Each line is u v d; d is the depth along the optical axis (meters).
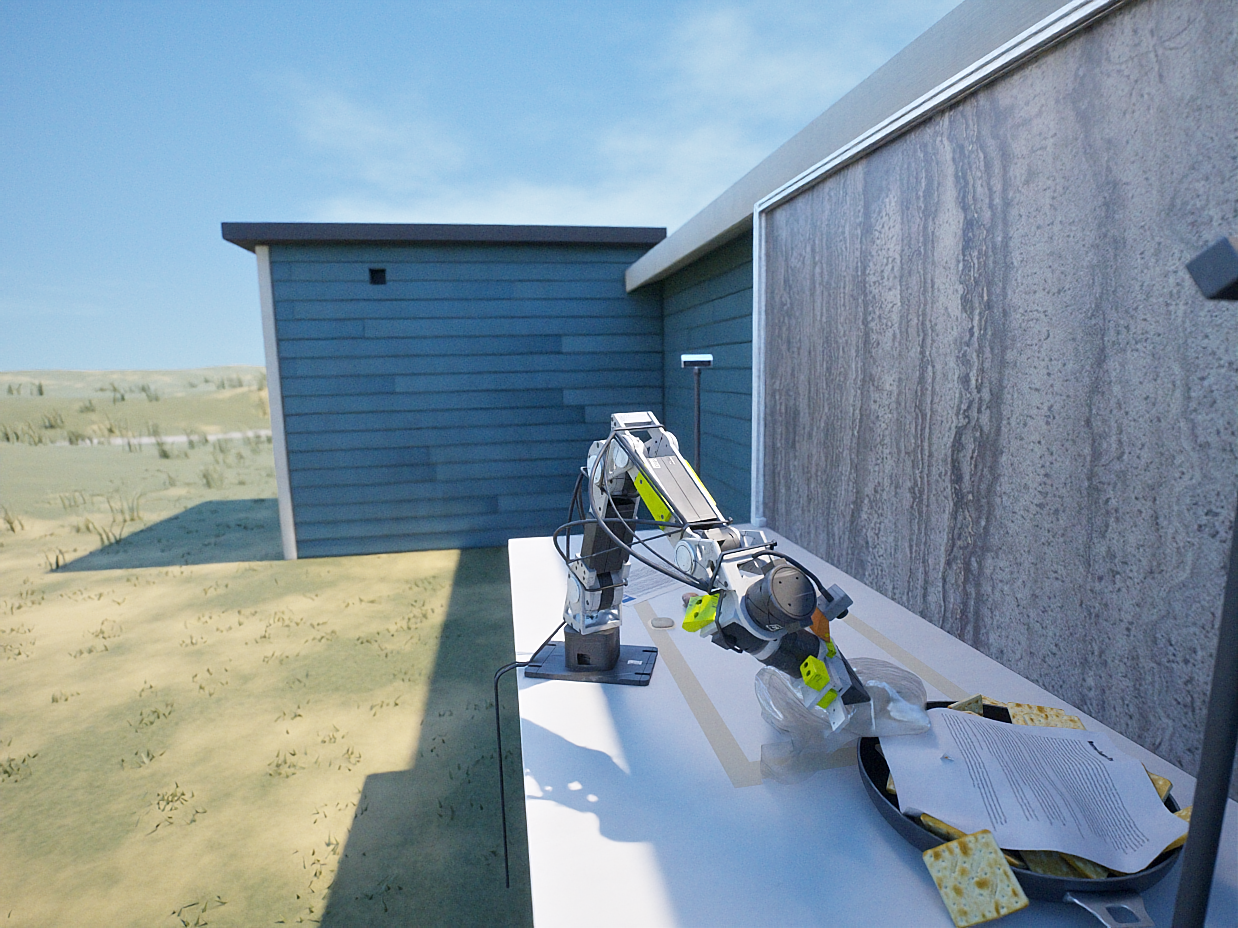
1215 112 0.696
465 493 4.549
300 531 4.386
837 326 1.544
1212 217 0.708
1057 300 0.924
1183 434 0.755
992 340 1.055
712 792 0.761
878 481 1.404
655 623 1.259
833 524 1.608
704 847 0.672
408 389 4.378
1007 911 0.548
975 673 1.037
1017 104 0.973
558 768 0.814
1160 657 0.793
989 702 0.934
